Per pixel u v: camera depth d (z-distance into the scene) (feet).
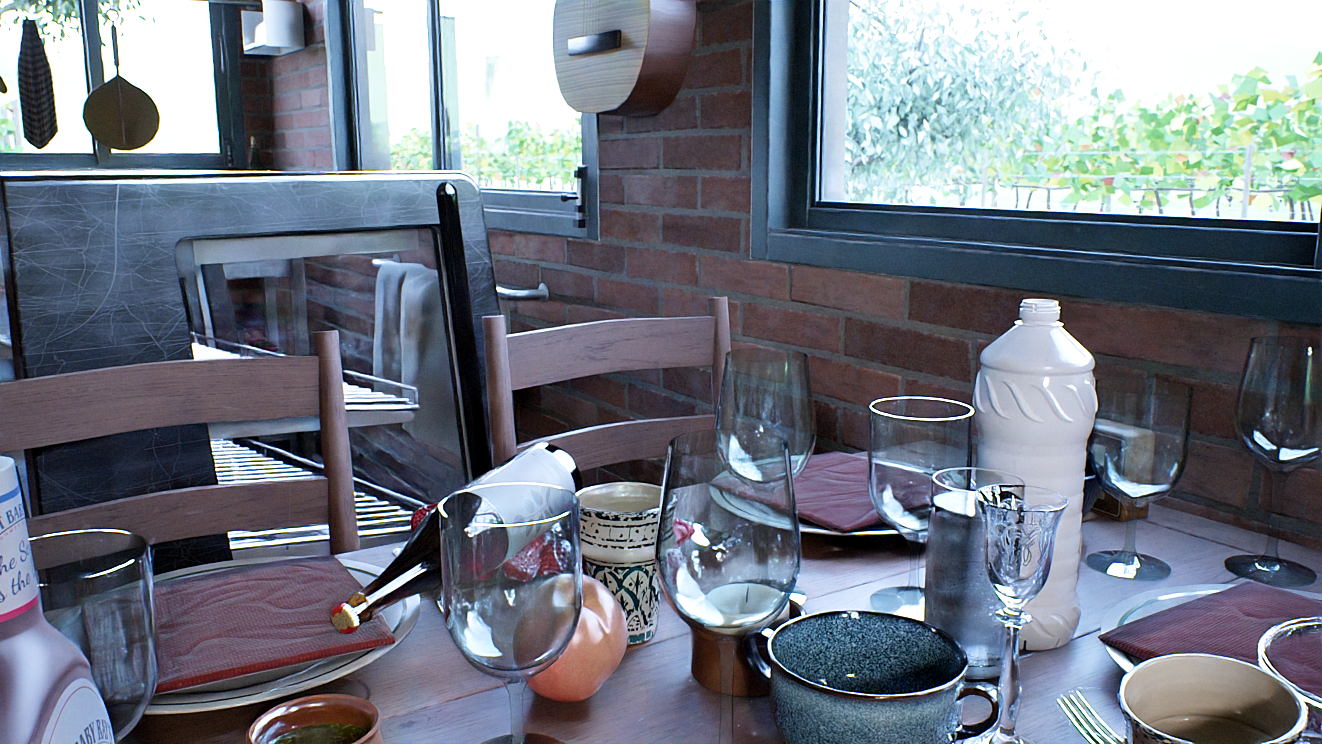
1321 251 3.425
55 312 3.867
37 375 3.851
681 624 2.808
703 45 6.020
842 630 2.368
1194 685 1.774
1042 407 2.524
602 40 5.948
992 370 2.602
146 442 4.154
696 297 6.329
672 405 6.664
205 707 2.223
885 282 5.022
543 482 3.032
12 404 3.522
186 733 2.279
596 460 4.742
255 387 3.925
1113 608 2.700
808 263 5.455
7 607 1.410
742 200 5.868
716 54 5.930
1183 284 3.793
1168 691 1.778
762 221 5.730
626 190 6.872
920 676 2.313
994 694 2.043
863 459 3.988
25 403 3.545
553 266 7.824
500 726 2.305
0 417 3.506
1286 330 3.523
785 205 5.743
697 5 6.033
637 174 6.743
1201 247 3.889
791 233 5.562
